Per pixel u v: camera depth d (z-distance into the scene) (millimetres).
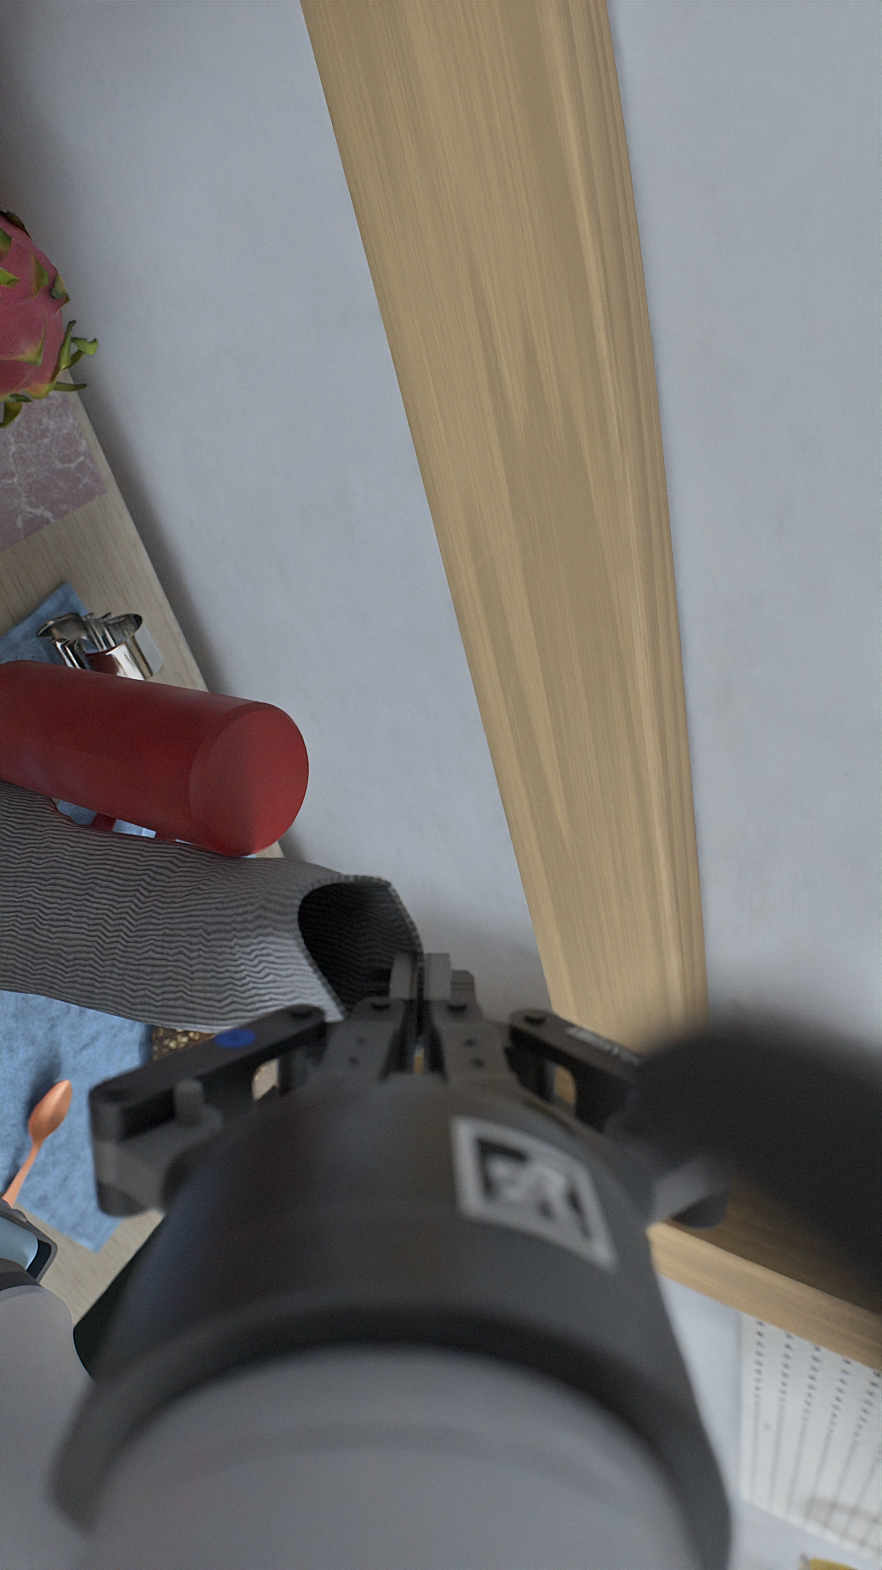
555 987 539
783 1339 733
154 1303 91
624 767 394
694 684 400
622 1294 94
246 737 302
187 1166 146
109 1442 83
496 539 355
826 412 298
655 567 344
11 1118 489
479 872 585
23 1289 262
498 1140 111
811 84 239
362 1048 178
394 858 632
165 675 528
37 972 343
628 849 427
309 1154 107
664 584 354
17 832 375
